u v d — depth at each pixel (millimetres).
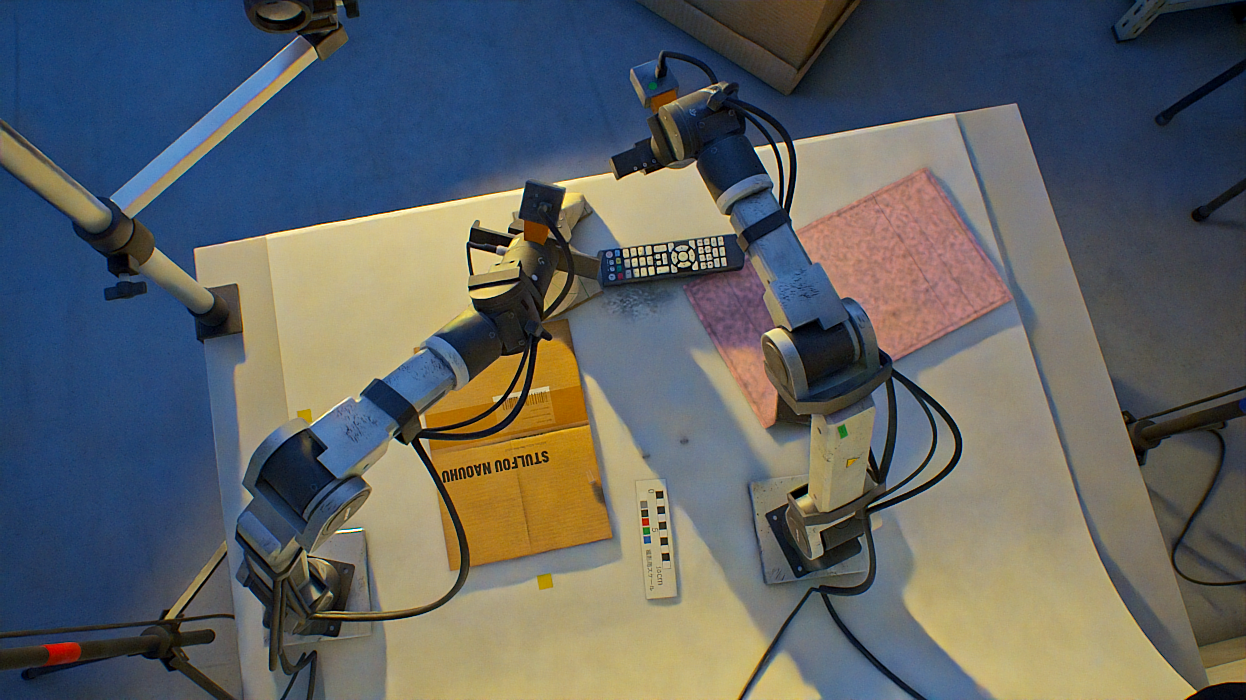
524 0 2229
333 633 1181
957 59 2227
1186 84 2231
